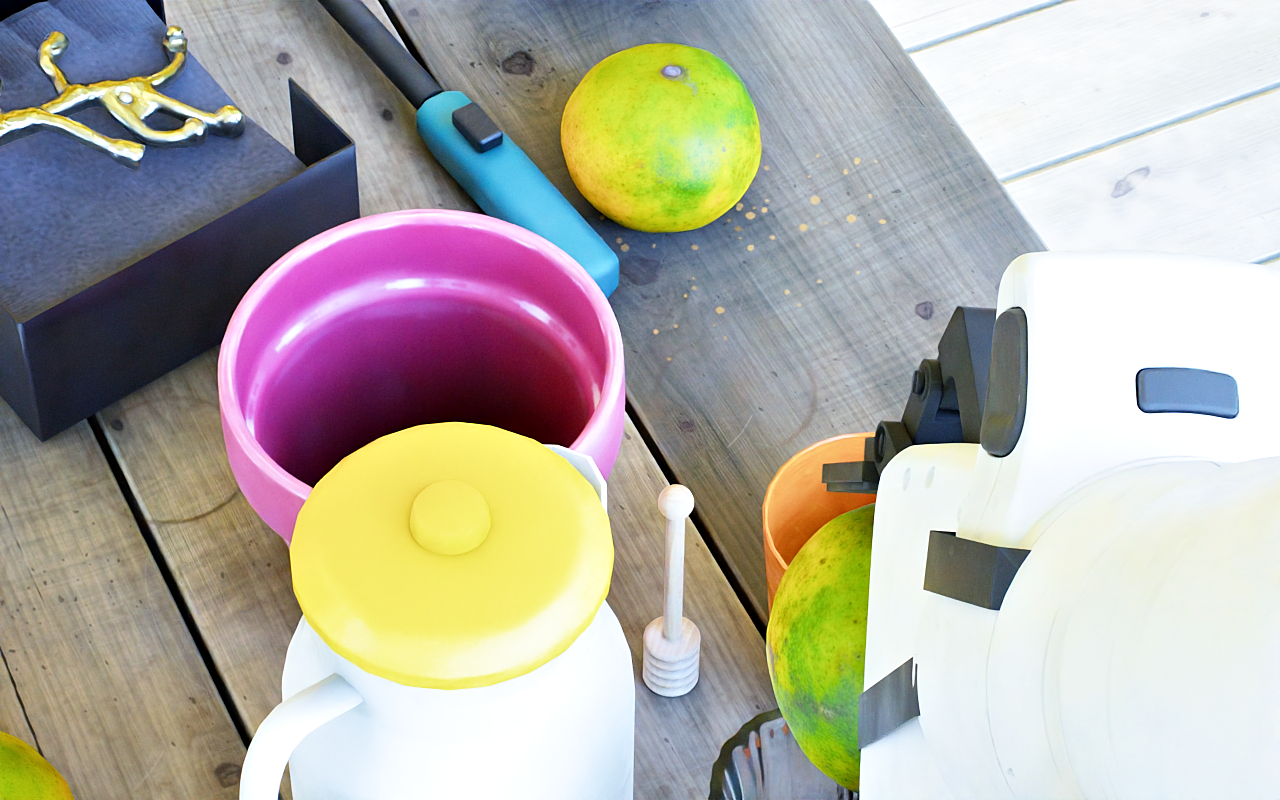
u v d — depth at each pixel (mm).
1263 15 2598
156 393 1407
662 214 1430
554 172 1482
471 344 1333
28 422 1384
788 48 1528
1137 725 620
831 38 1532
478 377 1343
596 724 1106
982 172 1484
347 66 1519
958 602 723
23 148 1423
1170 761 609
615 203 1430
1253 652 586
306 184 1383
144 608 1342
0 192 1408
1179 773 607
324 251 1291
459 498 1064
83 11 1469
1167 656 611
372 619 1049
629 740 1136
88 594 1346
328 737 1100
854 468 897
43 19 1465
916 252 1456
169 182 1415
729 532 1366
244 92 1509
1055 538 693
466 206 1470
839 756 914
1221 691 592
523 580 1056
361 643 1051
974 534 726
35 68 1449
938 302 1439
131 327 1371
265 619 1339
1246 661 587
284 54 1523
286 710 1065
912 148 1492
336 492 1077
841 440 1269
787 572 933
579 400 1300
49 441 1391
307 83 1513
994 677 692
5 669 1324
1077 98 2544
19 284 1373
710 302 1438
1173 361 726
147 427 1396
